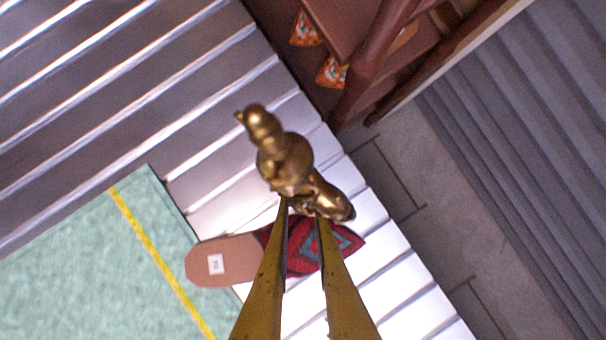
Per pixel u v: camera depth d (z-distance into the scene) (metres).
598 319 0.921
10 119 0.348
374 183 1.123
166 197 0.341
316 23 0.300
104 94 0.349
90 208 0.340
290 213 0.346
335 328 0.083
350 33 0.297
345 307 0.089
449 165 1.127
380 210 0.346
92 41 0.353
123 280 0.338
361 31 0.297
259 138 0.051
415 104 1.135
